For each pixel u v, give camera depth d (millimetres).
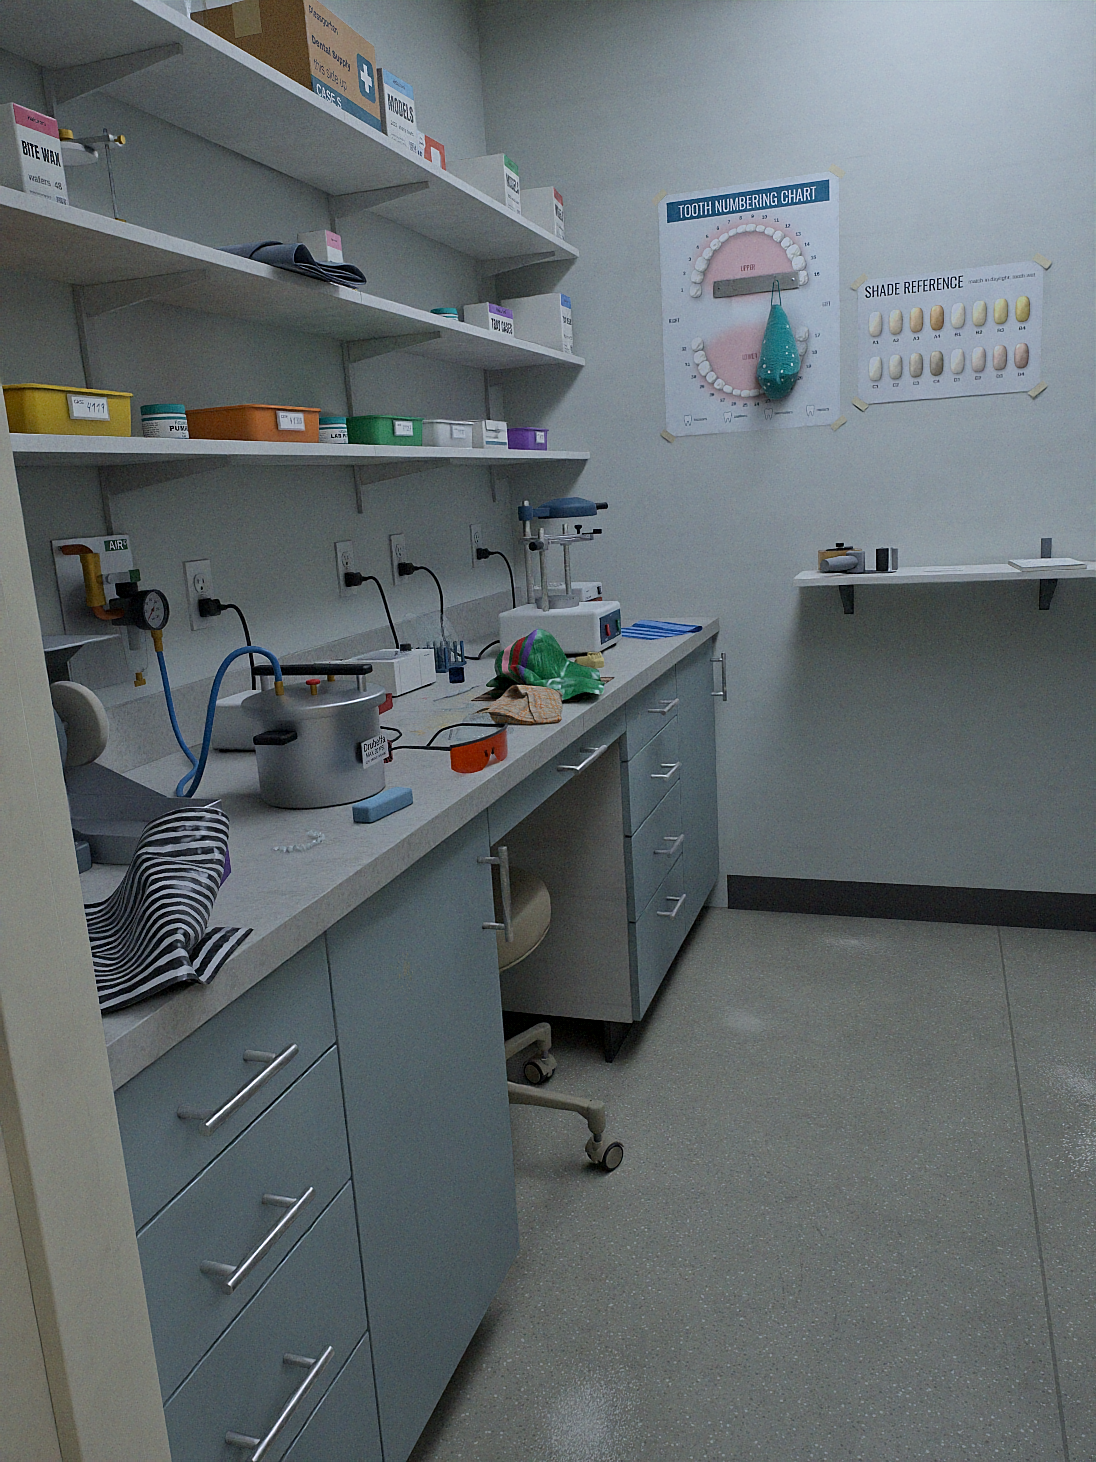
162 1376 918
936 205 2728
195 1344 958
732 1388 1560
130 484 1648
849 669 3038
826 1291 1733
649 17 2842
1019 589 2858
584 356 3082
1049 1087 2254
